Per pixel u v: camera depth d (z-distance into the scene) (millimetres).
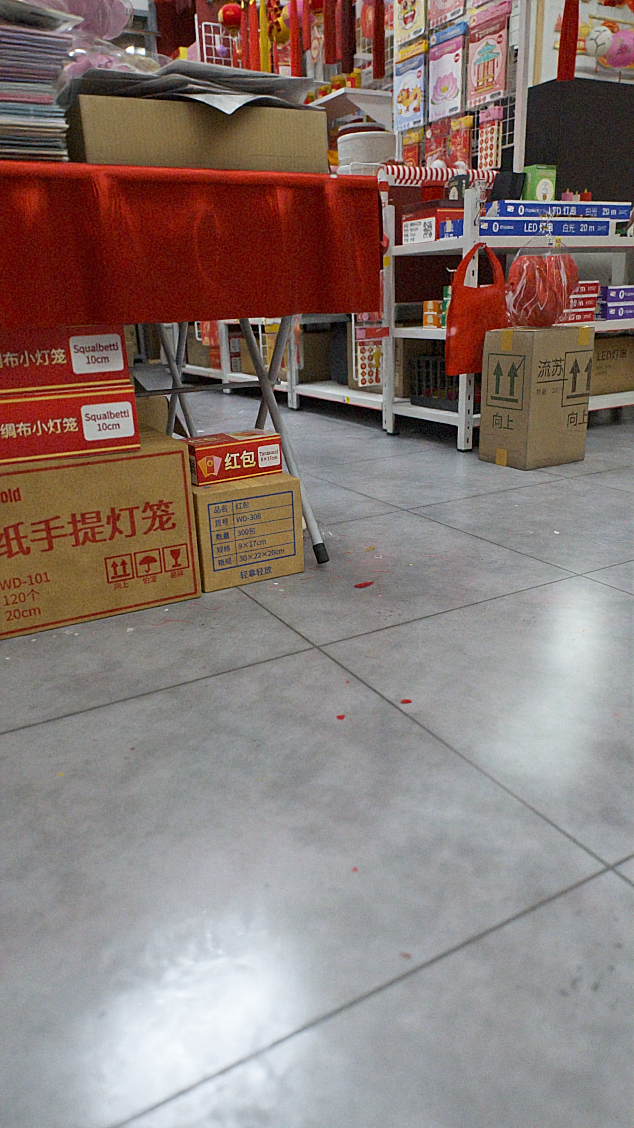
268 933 694
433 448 2784
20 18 1094
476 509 1997
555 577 1512
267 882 754
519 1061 571
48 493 1287
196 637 1305
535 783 889
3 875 777
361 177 1345
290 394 3835
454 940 679
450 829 818
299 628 1325
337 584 1519
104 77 1211
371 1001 623
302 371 3886
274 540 1537
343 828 826
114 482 1334
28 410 1235
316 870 767
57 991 643
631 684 1099
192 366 5094
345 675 1156
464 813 843
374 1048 585
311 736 1000
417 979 642
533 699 1069
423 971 649
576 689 1091
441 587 1484
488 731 996
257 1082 563
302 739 994
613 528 1800
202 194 1220
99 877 769
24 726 1050
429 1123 531
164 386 5106
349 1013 614
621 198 3971
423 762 936
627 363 3102
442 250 2621
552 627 1292
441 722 1021
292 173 1285
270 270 1308
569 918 698
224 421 3570
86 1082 567
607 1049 577
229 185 1239
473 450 2724
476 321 2513
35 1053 591
